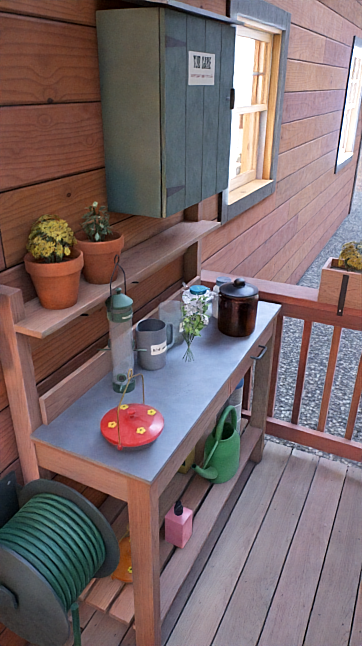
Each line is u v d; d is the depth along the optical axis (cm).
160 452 127.6
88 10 131.1
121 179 151.2
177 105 141.6
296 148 365.0
